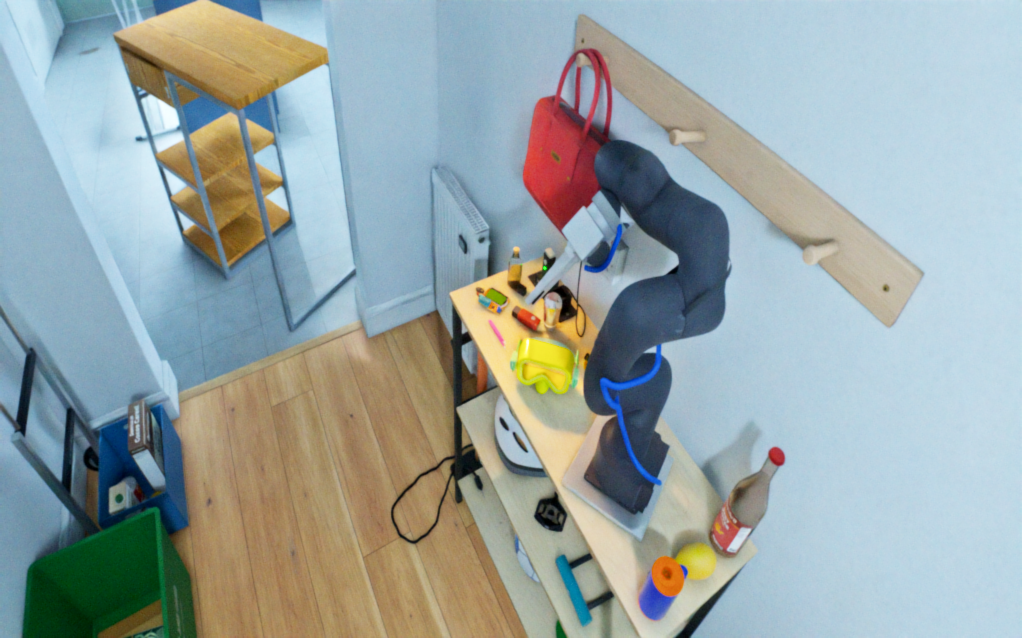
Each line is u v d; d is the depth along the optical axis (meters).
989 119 0.525
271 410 2.169
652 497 1.052
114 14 4.975
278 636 1.623
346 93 1.809
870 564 0.797
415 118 2.015
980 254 0.565
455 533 1.912
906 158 0.616
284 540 1.828
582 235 0.888
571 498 1.050
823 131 0.709
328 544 1.837
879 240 0.662
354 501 1.953
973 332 0.590
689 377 1.109
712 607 1.161
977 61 0.521
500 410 1.528
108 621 1.571
